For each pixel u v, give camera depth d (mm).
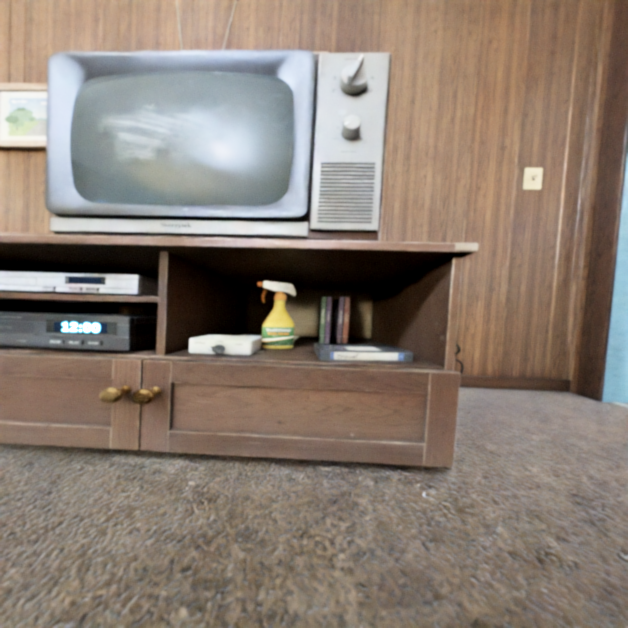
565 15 764
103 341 359
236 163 328
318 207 327
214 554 223
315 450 322
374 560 222
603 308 704
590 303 738
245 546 232
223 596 190
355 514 273
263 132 326
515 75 775
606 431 507
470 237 797
